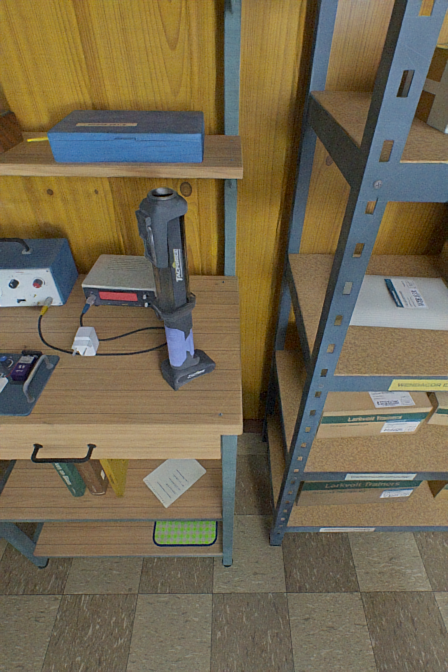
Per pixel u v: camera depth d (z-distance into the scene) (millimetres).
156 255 472
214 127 763
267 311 1104
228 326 785
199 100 733
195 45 673
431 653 1025
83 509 897
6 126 594
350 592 1127
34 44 667
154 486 935
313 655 1017
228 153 624
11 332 758
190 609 1088
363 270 484
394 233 933
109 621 1064
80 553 1079
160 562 1178
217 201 870
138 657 1007
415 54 328
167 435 634
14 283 746
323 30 640
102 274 807
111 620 1066
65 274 818
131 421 604
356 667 1000
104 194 856
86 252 960
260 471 1411
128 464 986
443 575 1165
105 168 570
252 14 642
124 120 604
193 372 649
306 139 759
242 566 1174
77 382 663
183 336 591
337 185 848
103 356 712
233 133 709
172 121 605
